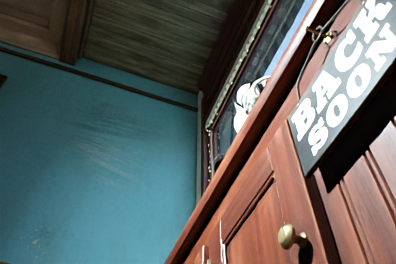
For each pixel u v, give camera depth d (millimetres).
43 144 2771
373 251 371
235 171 804
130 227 2510
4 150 2599
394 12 396
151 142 3222
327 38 578
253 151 747
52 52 3621
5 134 2707
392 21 396
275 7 2661
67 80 3440
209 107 3668
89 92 3425
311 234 448
